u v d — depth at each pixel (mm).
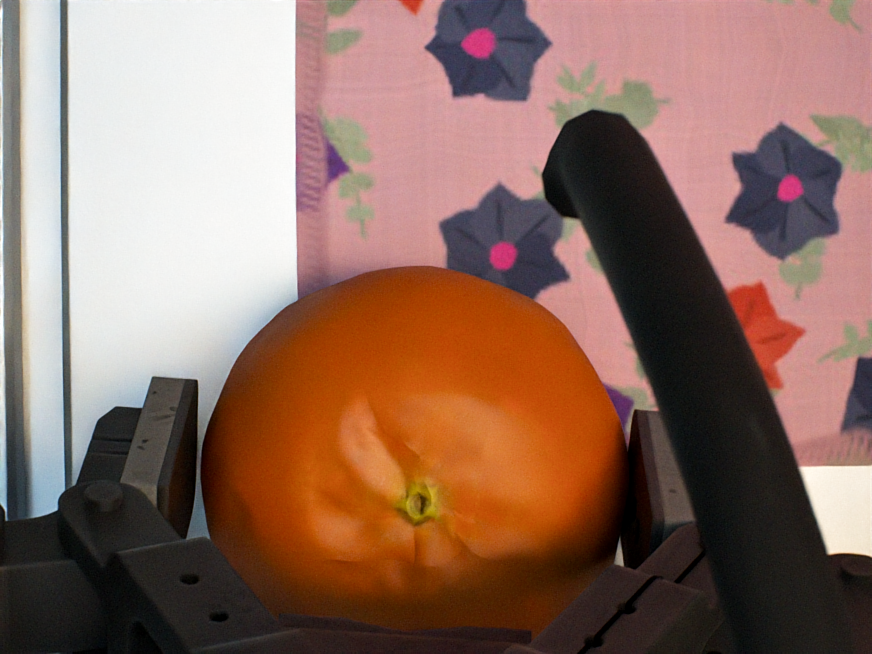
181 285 358
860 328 361
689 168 359
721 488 114
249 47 356
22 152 368
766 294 360
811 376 361
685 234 131
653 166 139
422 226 358
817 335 361
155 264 357
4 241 357
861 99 359
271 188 357
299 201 357
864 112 359
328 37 356
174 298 358
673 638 262
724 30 358
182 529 319
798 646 108
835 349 361
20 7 367
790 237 360
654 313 125
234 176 357
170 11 356
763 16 358
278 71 357
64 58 356
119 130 356
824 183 359
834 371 361
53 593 284
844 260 360
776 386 361
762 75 358
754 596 110
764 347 360
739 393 118
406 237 358
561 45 357
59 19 367
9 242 357
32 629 285
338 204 357
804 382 361
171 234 357
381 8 356
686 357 121
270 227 358
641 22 357
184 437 313
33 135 368
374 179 357
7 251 357
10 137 357
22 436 367
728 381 119
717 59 358
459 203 358
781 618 109
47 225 368
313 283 357
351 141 357
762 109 359
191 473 328
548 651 252
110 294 357
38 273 369
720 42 358
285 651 244
